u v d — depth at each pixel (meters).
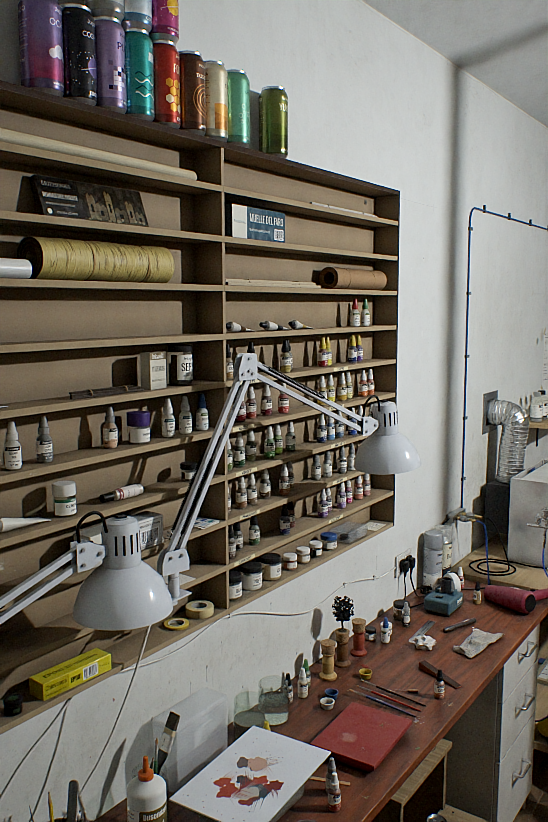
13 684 1.269
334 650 1.999
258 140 1.720
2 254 1.192
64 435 1.320
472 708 2.343
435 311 2.607
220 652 1.744
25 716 1.202
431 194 2.511
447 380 2.741
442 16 2.204
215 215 1.523
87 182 1.321
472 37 2.381
